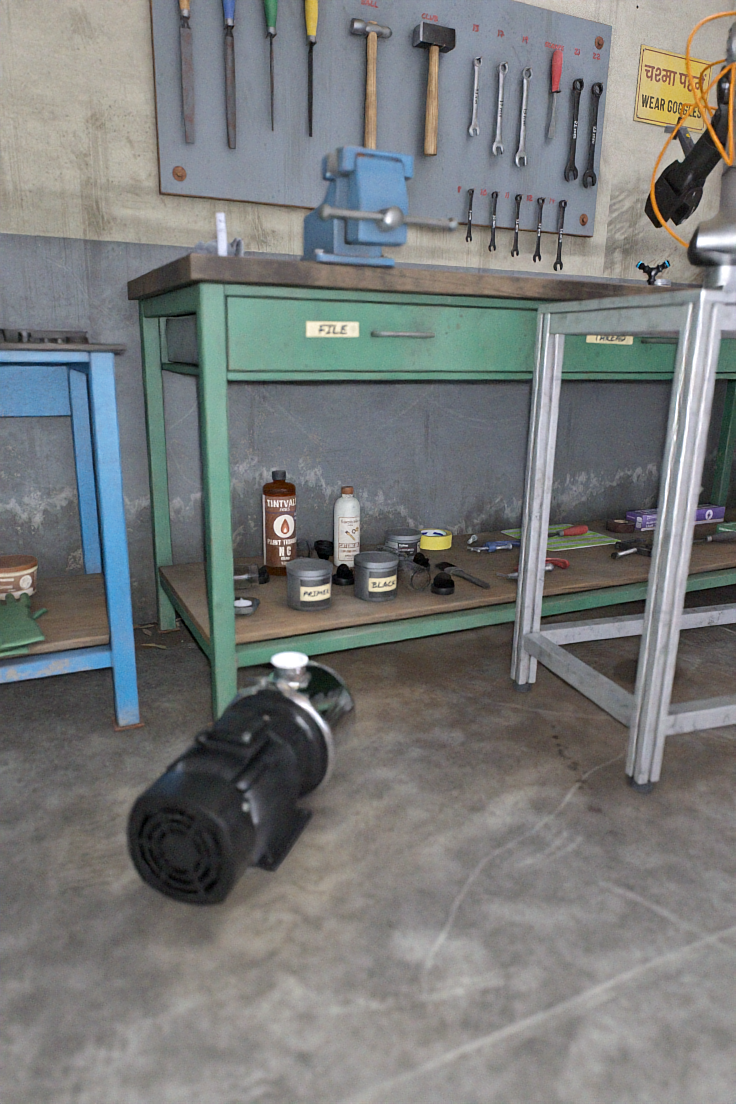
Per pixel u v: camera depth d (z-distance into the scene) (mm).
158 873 958
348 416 2088
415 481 2235
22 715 1485
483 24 1955
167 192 1731
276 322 1275
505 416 2317
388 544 1985
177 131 1707
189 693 1591
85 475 1750
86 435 1729
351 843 1119
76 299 1722
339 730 1207
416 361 1408
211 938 935
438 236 2071
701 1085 758
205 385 1249
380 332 1328
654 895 1022
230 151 1767
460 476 2300
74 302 1721
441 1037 806
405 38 1877
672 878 1056
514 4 1978
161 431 1800
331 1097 739
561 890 1029
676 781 1296
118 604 1377
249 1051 786
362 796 1236
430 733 1443
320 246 1308
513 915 982
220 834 907
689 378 1076
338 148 1170
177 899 959
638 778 1249
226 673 1397
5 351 1200
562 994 862
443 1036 807
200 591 1689
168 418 1878
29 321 1692
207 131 1734
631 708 1258
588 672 1396
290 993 857
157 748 1372
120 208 1714
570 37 2071
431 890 1024
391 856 1091
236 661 1402
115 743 1387
